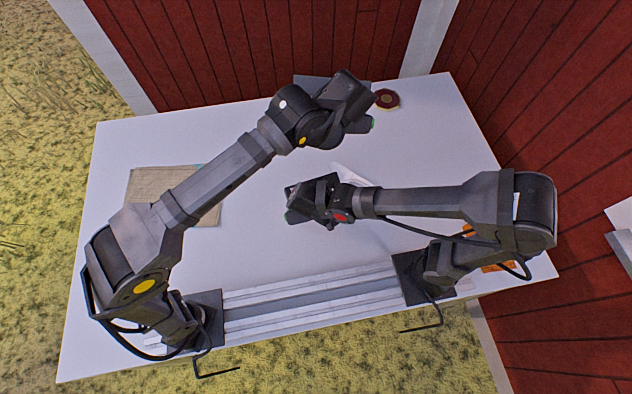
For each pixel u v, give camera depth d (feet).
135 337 2.437
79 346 2.408
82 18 3.802
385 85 3.657
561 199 2.959
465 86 4.204
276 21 4.263
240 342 2.423
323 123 1.247
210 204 1.203
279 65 4.918
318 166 3.150
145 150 3.235
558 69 2.788
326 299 2.569
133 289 1.162
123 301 1.176
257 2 3.993
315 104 1.217
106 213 2.913
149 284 1.211
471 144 3.277
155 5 3.820
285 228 2.849
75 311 2.523
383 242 2.791
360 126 1.728
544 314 3.391
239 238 2.805
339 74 1.313
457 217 1.422
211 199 1.182
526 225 1.190
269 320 2.394
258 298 2.445
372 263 2.573
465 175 3.106
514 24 3.211
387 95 3.553
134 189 3.011
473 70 3.984
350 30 4.576
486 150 3.243
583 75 2.570
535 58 3.016
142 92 4.925
